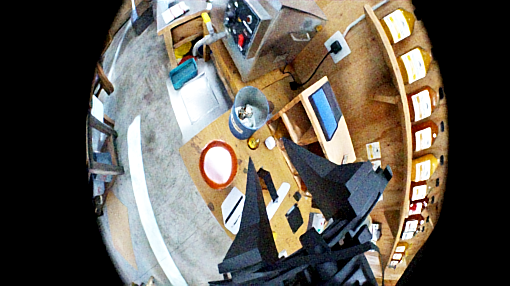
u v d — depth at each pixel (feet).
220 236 3.392
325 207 0.277
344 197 0.177
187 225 2.921
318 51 1.417
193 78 1.863
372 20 0.374
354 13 0.713
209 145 1.083
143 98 2.533
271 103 1.485
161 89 2.997
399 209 0.952
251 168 0.333
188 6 1.028
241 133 1.109
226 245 3.415
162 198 2.636
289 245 1.379
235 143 1.269
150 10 1.656
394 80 0.537
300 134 1.231
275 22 0.649
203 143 1.107
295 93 1.808
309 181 0.311
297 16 0.675
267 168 1.402
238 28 0.765
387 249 1.225
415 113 0.373
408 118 0.416
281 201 1.311
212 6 0.990
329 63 1.383
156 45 2.777
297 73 1.915
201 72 1.952
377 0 0.336
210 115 1.960
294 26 0.797
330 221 1.797
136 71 2.229
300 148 0.322
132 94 2.176
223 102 2.104
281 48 1.069
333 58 1.220
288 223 1.423
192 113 1.743
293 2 0.595
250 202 0.257
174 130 3.191
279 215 1.382
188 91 1.789
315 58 1.516
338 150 1.016
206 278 2.702
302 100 0.889
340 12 0.848
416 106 0.343
